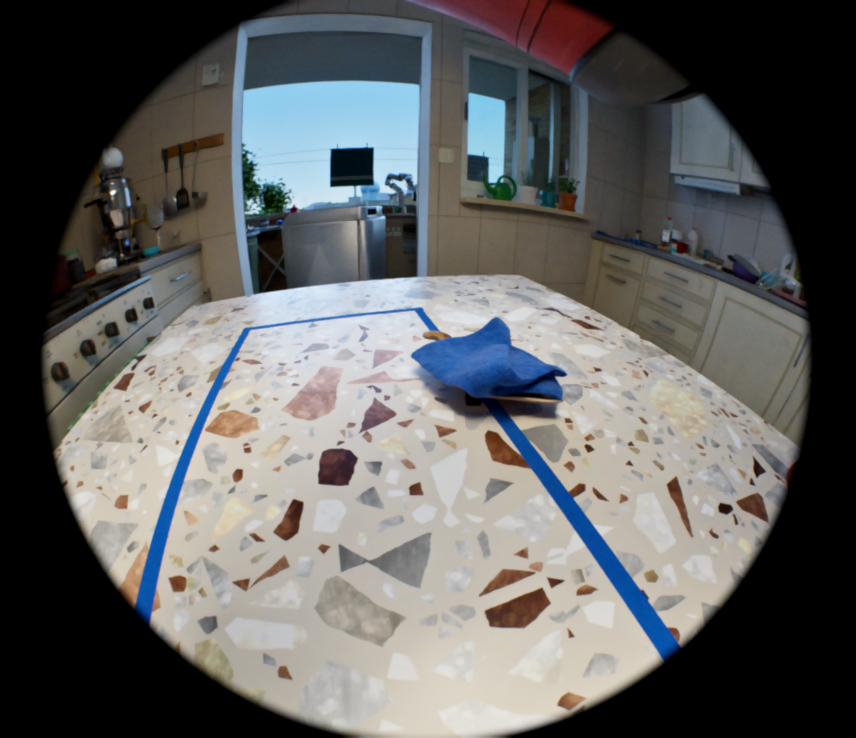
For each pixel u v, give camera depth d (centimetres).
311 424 32.6
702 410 33.7
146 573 12.9
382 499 24.3
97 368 41.8
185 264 100.6
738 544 14.4
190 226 107.4
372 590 16.7
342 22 83.2
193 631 10.6
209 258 118.9
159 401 33.3
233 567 16.2
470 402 37.3
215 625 11.7
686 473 23.9
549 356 48.8
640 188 173.4
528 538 20.6
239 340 52.4
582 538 19.8
